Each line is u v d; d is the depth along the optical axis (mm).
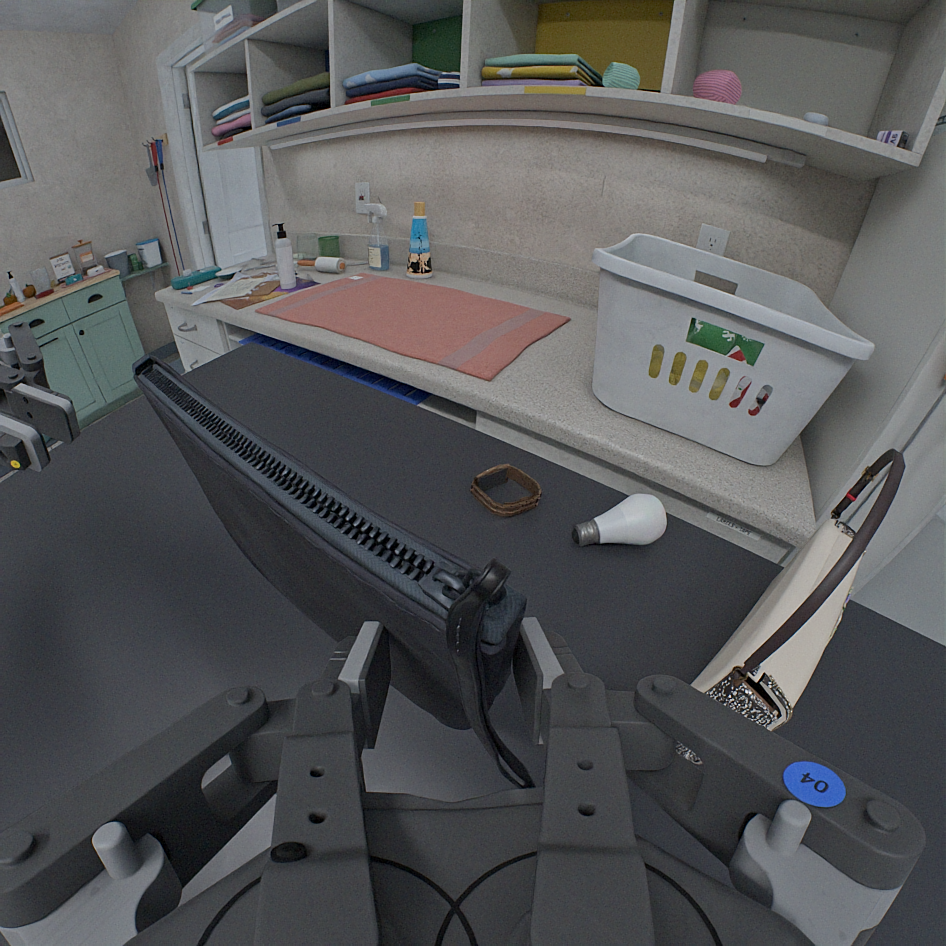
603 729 58
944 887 137
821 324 518
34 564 347
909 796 195
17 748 201
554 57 513
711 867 191
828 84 425
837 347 348
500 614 80
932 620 517
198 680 291
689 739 59
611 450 551
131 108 1568
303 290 1062
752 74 491
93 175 1658
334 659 101
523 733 285
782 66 452
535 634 108
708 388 494
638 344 513
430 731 284
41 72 1115
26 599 311
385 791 245
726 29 462
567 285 1014
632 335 509
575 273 981
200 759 52
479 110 749
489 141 892
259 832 208
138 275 2269
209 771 235
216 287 1155
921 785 199
